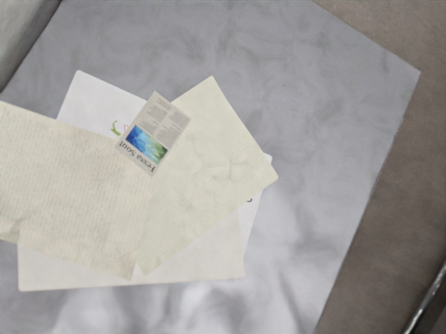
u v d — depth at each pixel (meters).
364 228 2.959
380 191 3.022
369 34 3.245
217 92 2.000
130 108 1.942
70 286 1.774
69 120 1.902
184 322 1.798
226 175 1.930
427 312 2.899
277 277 1.874
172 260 1.838
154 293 1.806
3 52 1.888
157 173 1.898
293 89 2.047
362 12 3.273
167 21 2.041
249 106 2.007
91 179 1.862
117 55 1.982
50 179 1.843
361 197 1.984
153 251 1.836
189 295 1.820
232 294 1.840
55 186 1.840
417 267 2.949
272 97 2.028
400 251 2.957
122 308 1.781
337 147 2.017
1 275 1.754
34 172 1.842
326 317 2.819
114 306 1.779
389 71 2.121
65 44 1.965
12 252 1.775
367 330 2.833
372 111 2.071
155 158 1.909
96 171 1.871
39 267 1.775
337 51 2.110
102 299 1.779
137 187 1.878
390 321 2.860
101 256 1.809
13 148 1.852
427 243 2.989
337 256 1.921
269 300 1.852
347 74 2.093
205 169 1.925
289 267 1.888
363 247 2.934
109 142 1.901
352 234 1.947
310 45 2.100
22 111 1.886
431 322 2.889
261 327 1.828
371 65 2.116
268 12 2.108
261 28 2.088
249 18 2.091
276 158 1.974
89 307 1.768
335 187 1.979
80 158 1.873
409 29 3.291
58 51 1.955
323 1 3.254
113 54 1.981
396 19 3.295
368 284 2.890
